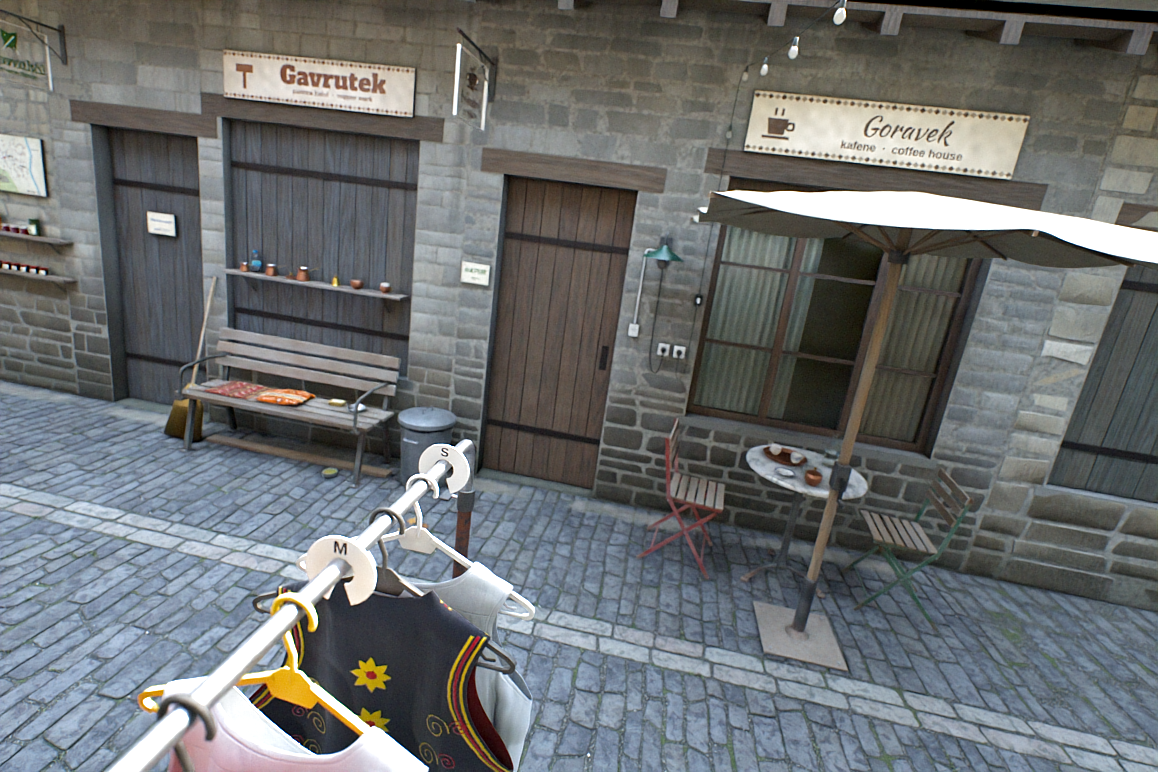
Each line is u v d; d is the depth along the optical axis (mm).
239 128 3937
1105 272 3162
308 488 3659
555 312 3907
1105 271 3161
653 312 3656
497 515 3638
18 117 4140
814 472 2939
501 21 3411
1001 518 3568
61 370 4609
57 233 4310
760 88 3253
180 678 2150
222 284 4162
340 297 4102
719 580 3250
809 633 2871
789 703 2421
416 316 3951
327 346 4021
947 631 3061
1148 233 1721
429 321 3943
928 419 3616
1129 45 2560
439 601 761
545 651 2531
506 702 901
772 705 2397
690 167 3415
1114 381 3348
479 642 755
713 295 3672
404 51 3552
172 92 3887
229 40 3730
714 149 3366
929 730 2383
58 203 4250
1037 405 3382
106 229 4293
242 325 4297
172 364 4554
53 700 1998
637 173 3474
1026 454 3457
